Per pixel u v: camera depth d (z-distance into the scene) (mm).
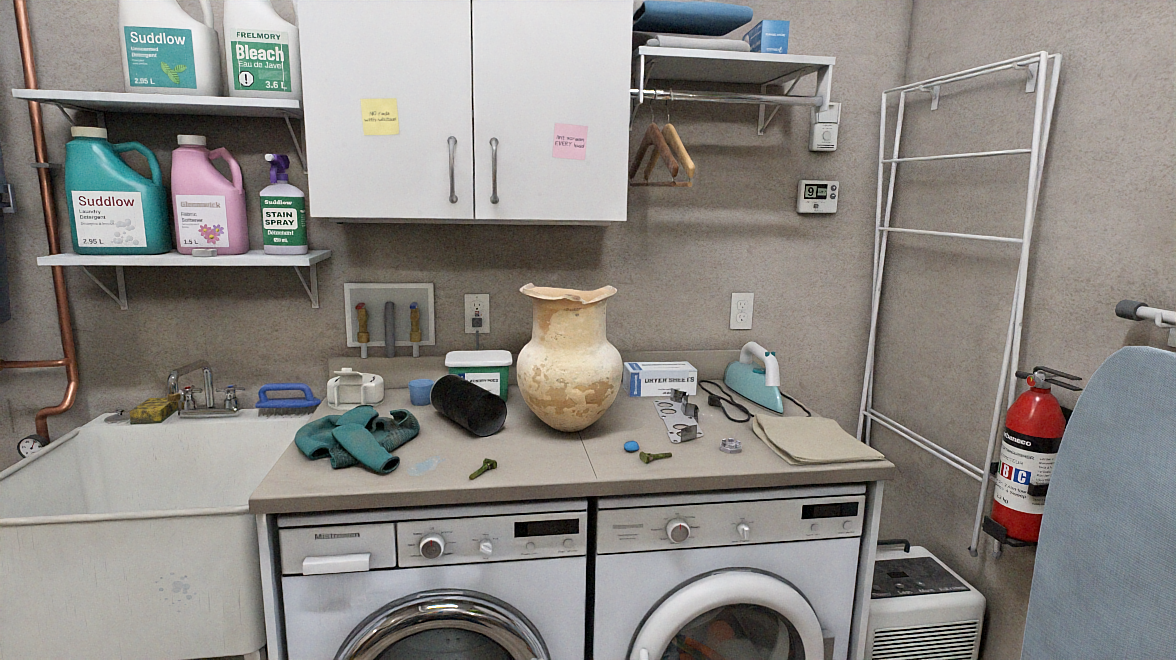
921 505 1847
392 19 1369
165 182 1652
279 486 1199
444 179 1449
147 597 1235
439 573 1290
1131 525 1098
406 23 1374
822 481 1331
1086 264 1333
